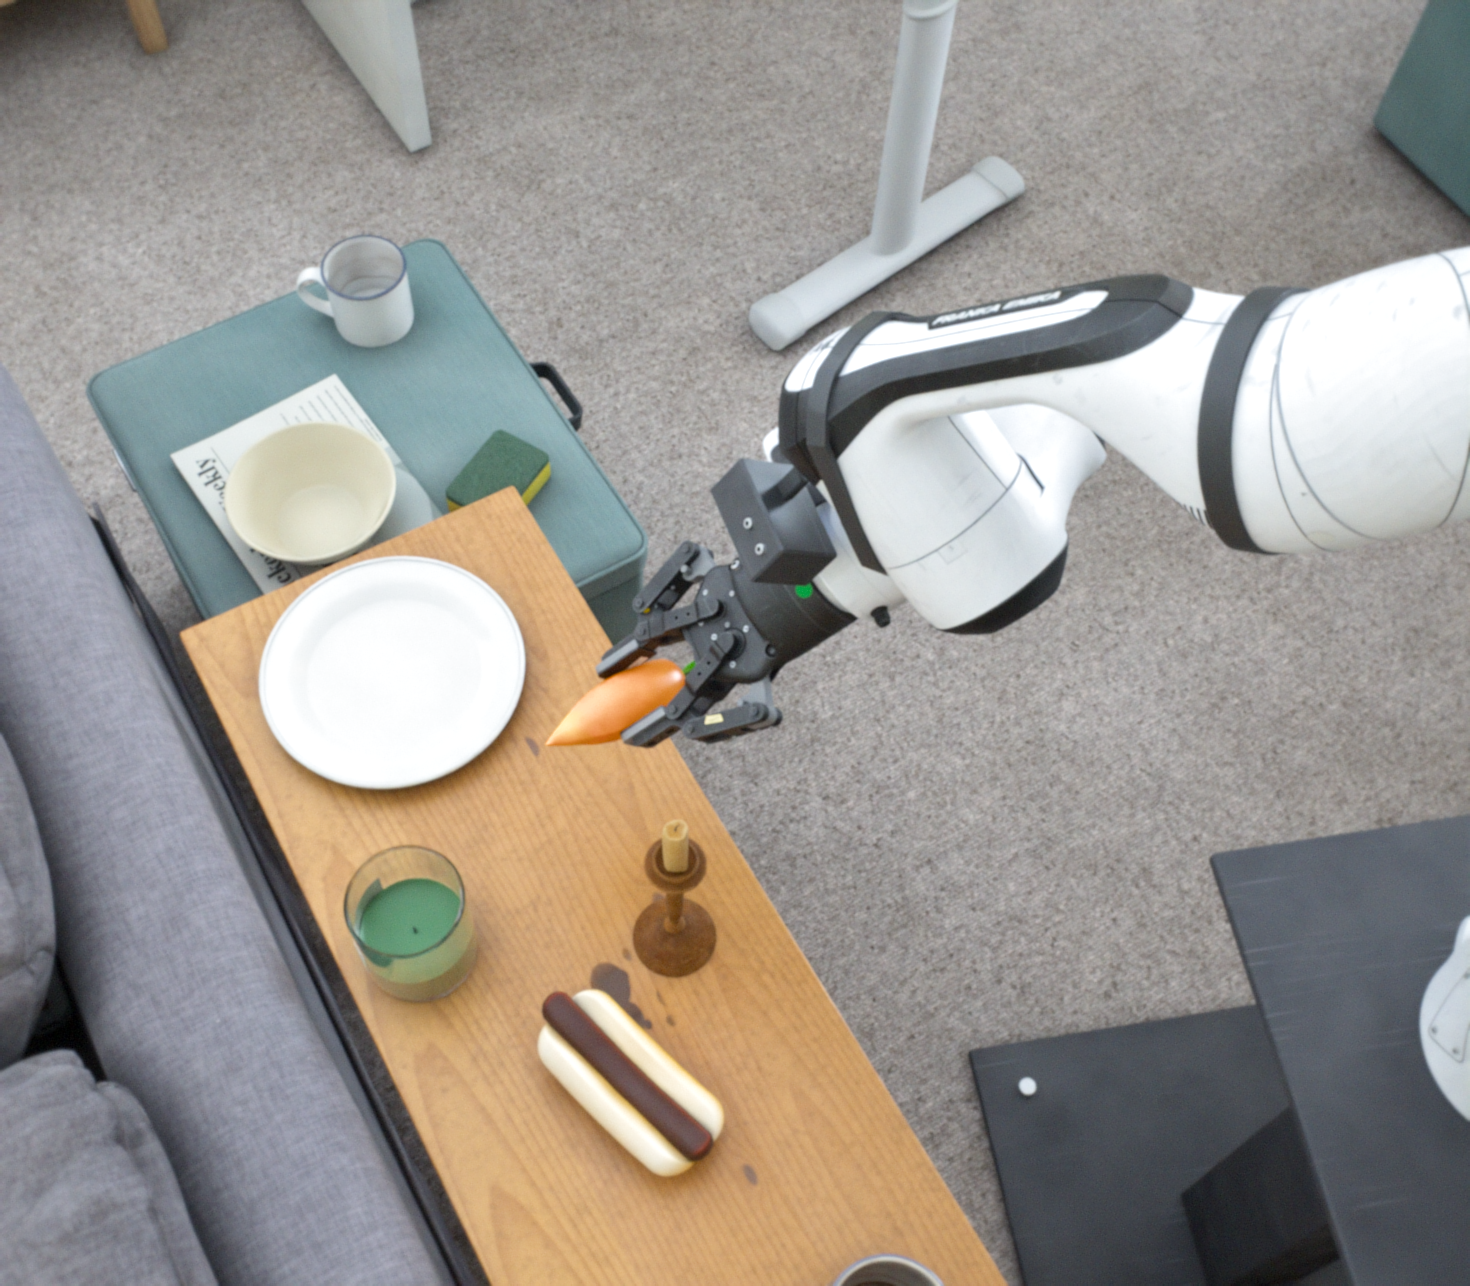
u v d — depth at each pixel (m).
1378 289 0.665
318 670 1.298
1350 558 2.158
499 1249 1.098
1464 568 2.156
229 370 1.755
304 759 1.247
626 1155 1.130
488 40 2.586
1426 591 2.137
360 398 1.735
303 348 1.771
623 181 2.447
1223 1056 1.816
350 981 1.184
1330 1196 1.099
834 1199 1.120
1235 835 1.960
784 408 0.894
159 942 1.132
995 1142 1.763
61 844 1.168
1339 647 2.091
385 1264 1.035
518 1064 1.158
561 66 2.562
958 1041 1.828
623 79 2.552
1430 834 1.231
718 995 1.187
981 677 2.054
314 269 1.734
